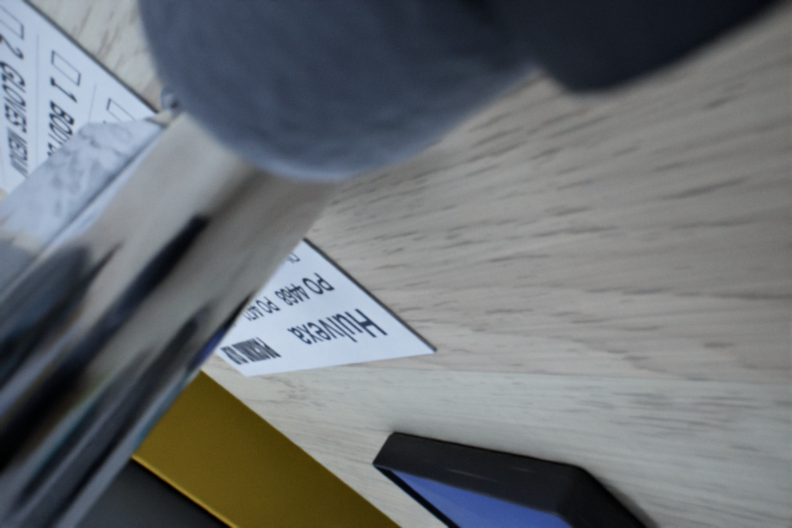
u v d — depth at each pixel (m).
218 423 0.530
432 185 0.131
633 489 0.197
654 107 0.089
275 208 0.087
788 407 0.125
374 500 0.468
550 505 0.201
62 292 0.075
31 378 0.071
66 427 0.072
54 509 0.072
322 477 0.568
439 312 0.174
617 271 0.121
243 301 0.088
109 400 0.075
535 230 0.124
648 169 0.098
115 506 0.539
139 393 0.077
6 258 0.112
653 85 0.087
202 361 0.086
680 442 0.158
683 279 0.113
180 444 0.513
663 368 0.137
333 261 0.186
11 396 0.070
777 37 0.073
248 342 0.305
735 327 0.115
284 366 0.303
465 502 0.257
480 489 0.227
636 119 0.092
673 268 0.112
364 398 0.277
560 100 0.097
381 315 0.194
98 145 0.133
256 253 0.086
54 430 0.071
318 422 0.365
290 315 0.240
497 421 0.214
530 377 0.175
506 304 0.152
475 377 0.195
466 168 0.121
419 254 0.156
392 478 0.291
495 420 0.214
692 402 0.142
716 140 0.088
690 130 0.089
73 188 0.120
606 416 0.169
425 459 0.261
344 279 0.188
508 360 0.174
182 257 0.080
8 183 0.316
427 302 0.173
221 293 0.083
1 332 0.073
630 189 0.103
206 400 0.527
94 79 0.174
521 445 0.219
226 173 0.084
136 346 0.076
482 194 0.125
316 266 0.192
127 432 0.077
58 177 0.132
